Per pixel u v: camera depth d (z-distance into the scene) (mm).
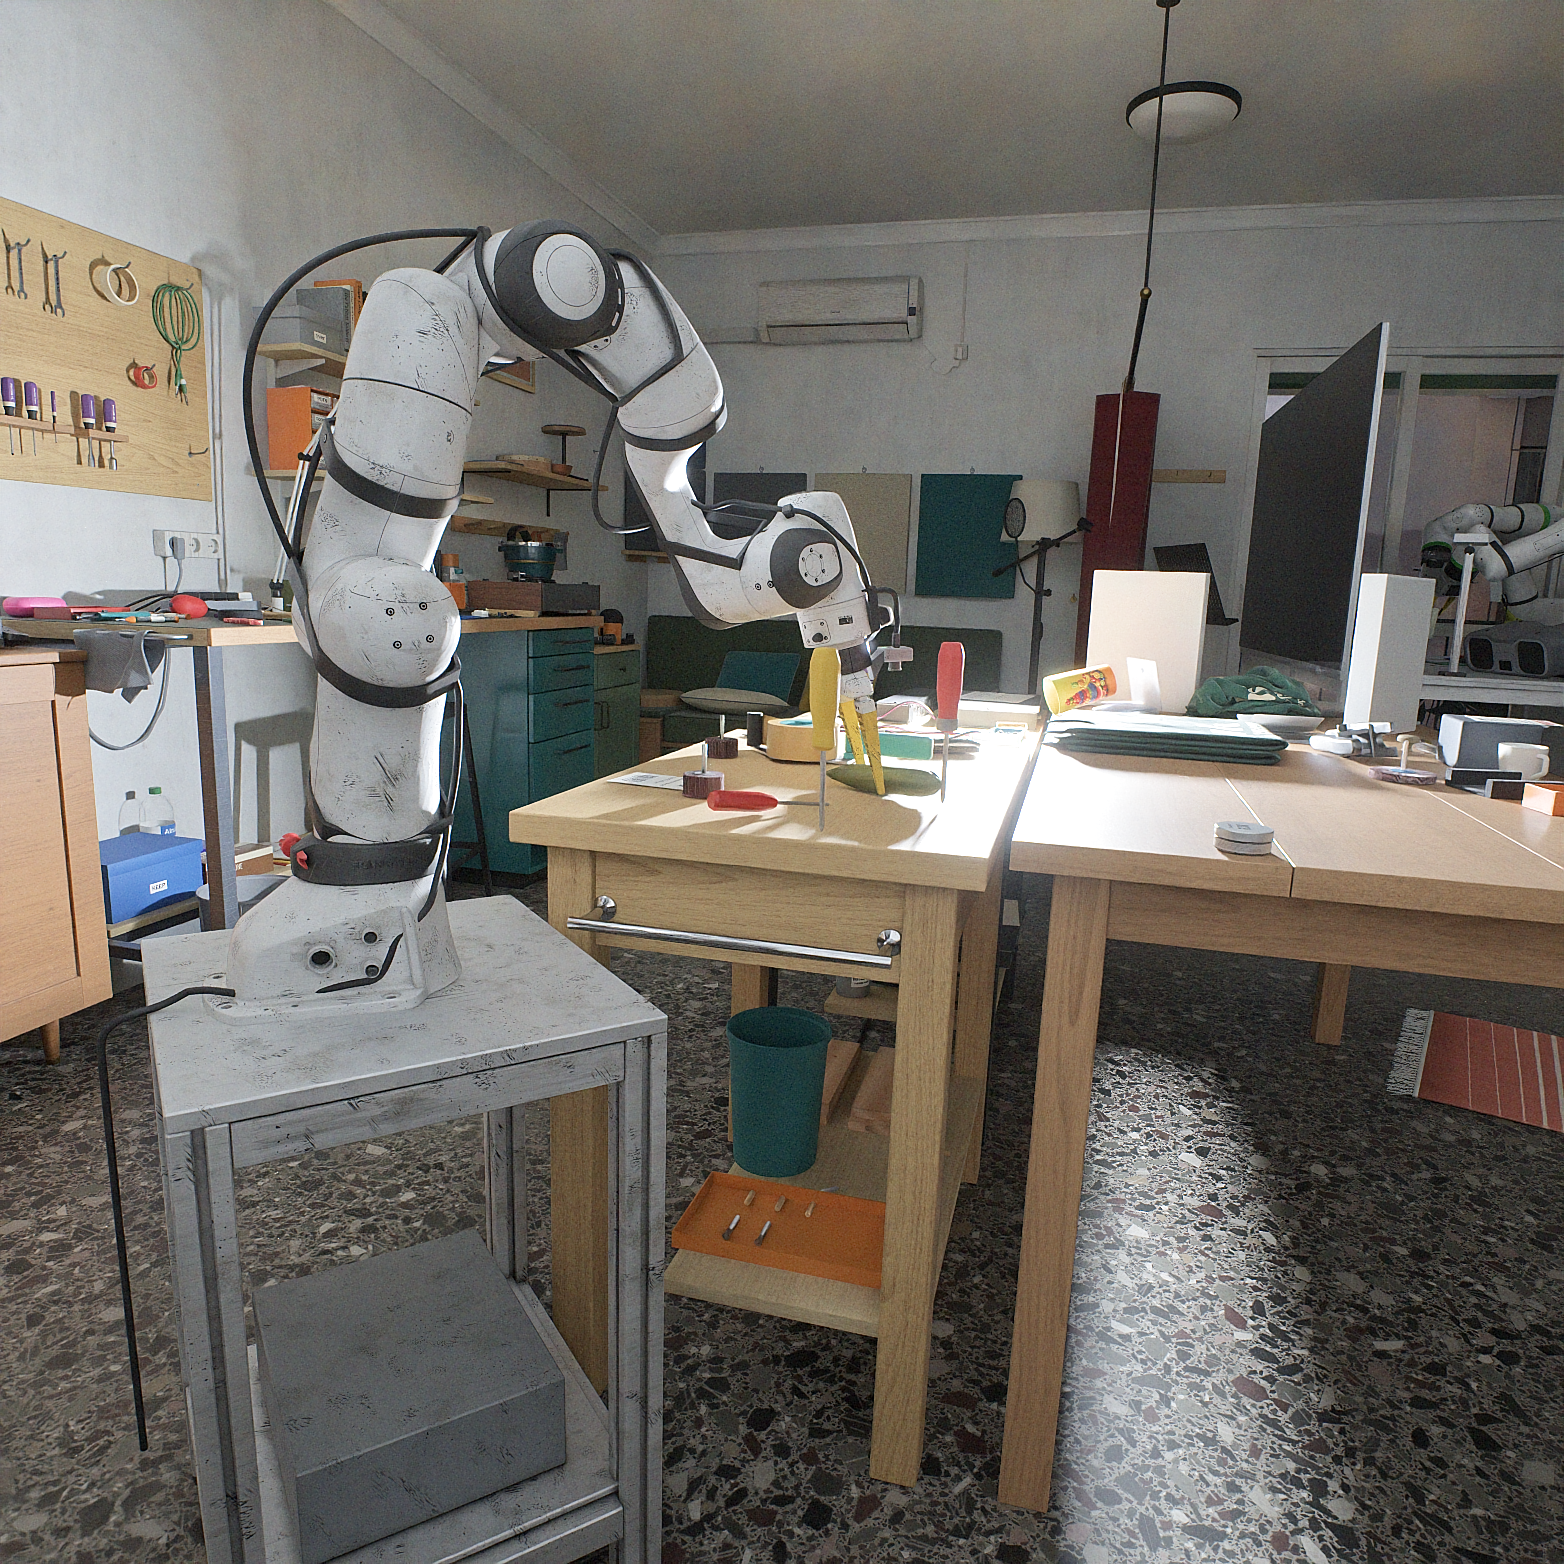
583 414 4991
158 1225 1649
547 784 3549
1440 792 1390
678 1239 1321
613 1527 1008
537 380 4559
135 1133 1919
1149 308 4984
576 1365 1197
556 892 1204
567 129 4209
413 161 3624
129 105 2554
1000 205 4875
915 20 3308
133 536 2689
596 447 5150
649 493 1160
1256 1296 1576
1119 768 1494
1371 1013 2714
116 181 2543
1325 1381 1401
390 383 883
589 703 3802
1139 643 2319
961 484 5297
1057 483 4807
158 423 2696
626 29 3423
